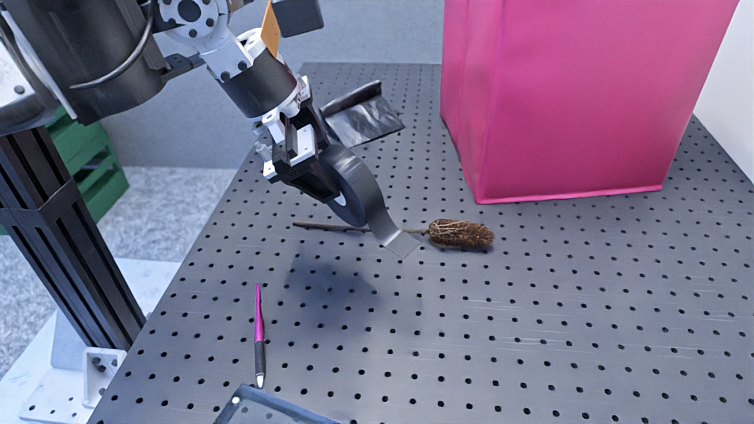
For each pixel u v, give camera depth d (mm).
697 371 440
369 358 465
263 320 506
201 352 476
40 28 281
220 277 557
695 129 789
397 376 449
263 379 444
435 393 434
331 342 481
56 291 593
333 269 562
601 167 626
